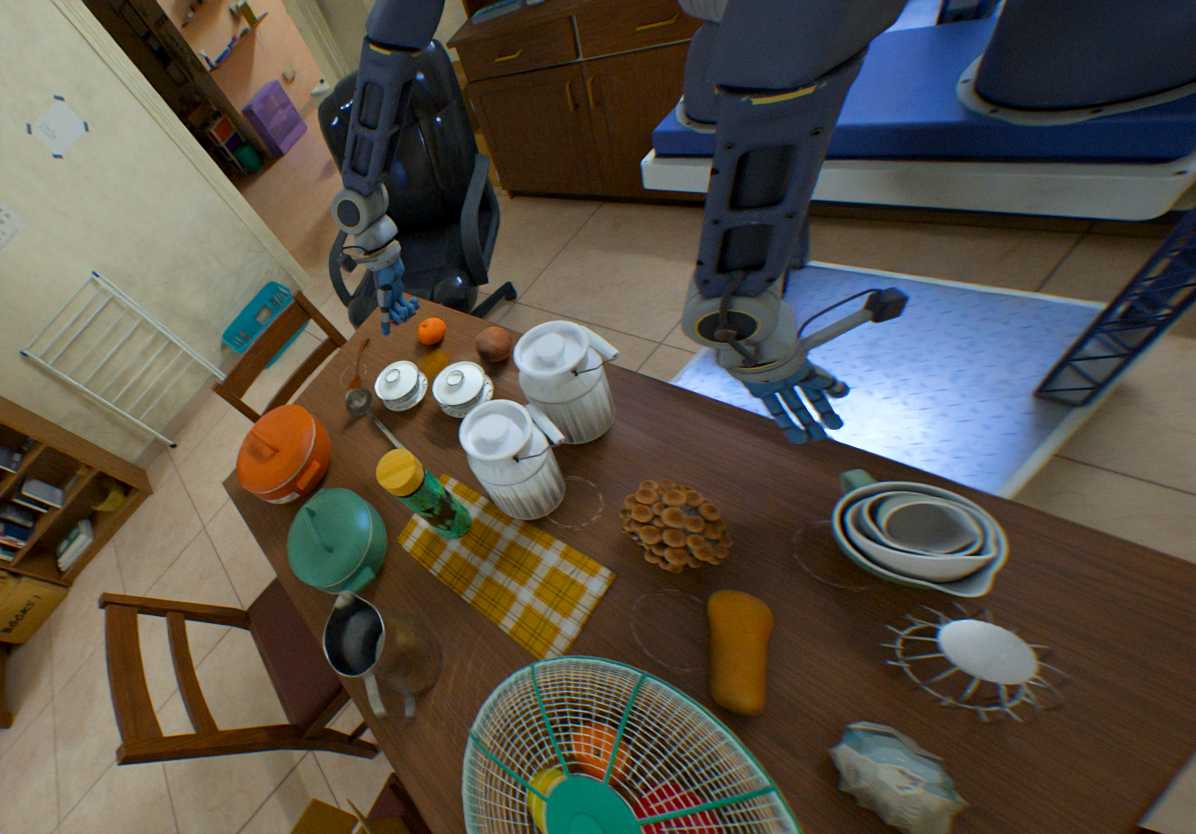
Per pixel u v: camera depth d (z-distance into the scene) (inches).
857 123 19.81
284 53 191.59
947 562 16.93
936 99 18.47
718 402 27.24
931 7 22.27
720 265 15.84
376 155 24.82
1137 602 16.37
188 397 120.74
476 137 92.06
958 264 47.53
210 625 80.60
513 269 83.65
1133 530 33.72
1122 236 41.85
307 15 97.14
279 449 40.56
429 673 26.63
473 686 26.82
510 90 72.67
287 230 152.48
